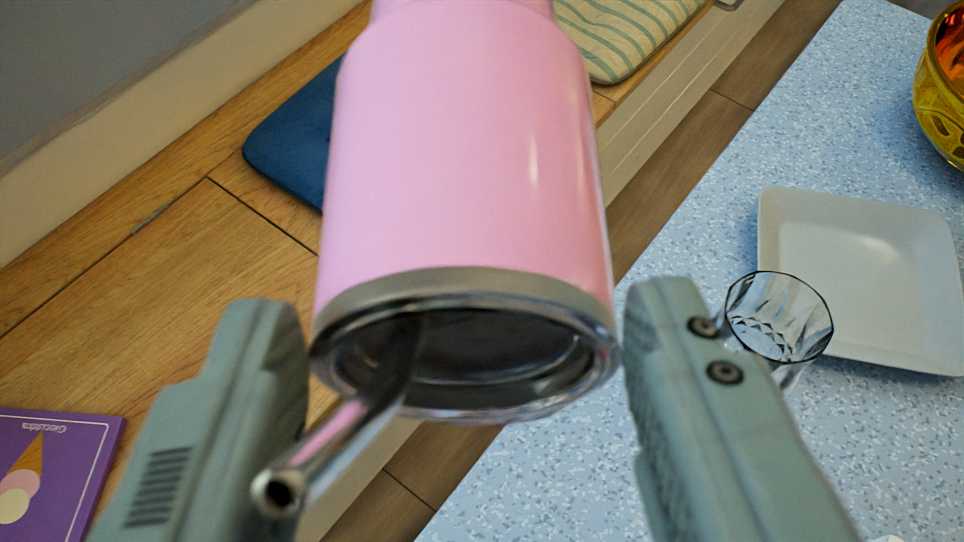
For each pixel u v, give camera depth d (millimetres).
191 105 1071
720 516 86
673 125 1596
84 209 1013
